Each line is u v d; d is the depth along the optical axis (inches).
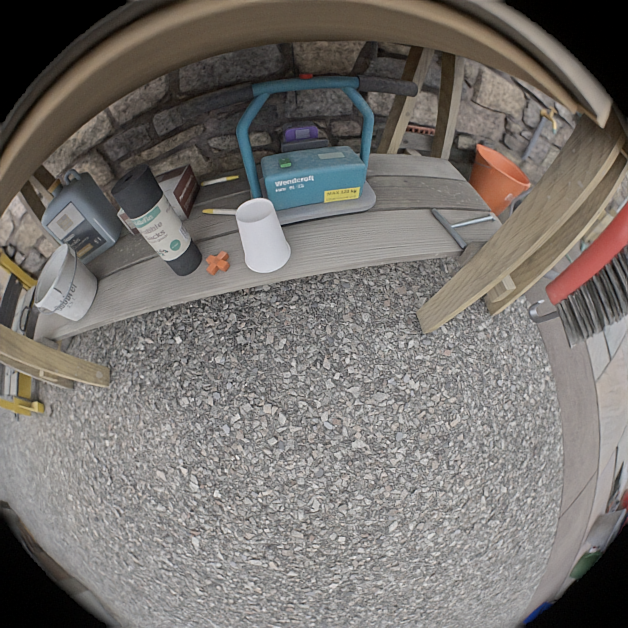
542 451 17.41
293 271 16.06
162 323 26.15
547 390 20.73
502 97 16.36
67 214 11.61
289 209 17.34
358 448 20.38
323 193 16.36
